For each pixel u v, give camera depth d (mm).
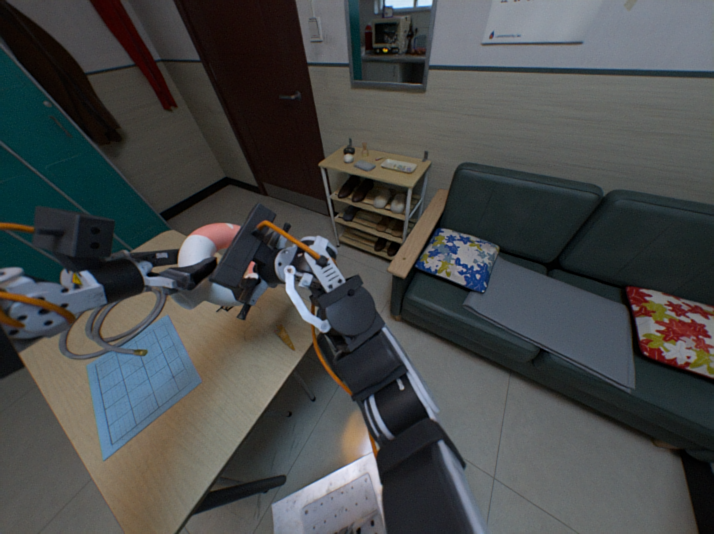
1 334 204
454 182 1135
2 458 1116
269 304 741
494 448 1029
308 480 997
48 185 1343
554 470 971
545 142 1020
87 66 1619
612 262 984
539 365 928
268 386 579
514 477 964
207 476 472
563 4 752
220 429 525
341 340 315
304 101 1497
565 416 1090
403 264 1016
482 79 983
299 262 282
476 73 980
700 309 852
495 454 1016
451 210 1218
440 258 1107
